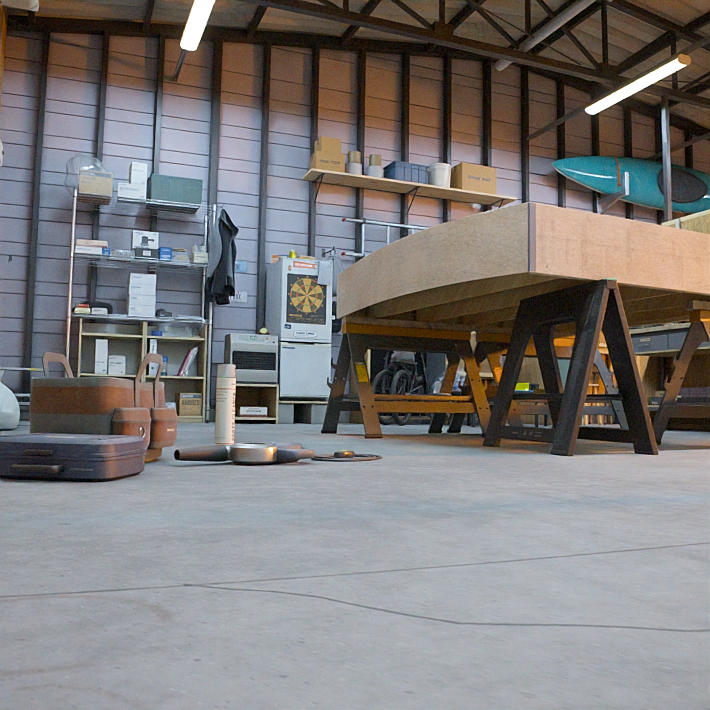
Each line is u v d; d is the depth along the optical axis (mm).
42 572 787
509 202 7930
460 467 2252
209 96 7041
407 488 1667
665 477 1994
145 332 6200
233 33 7062
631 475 2046
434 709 451
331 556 910
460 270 3109
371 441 3743
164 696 463
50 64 6515
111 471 1685
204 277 6802
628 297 3551
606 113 8892
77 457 1657
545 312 3307
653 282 3121
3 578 755
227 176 7067
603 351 7924
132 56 6783
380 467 2211
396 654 553
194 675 501
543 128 8010
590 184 8316
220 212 6339
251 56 7222
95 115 6630
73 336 6461
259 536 1037
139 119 6778
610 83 6859
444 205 7914
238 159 7122
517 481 1853
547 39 7870
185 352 6677
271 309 6829
